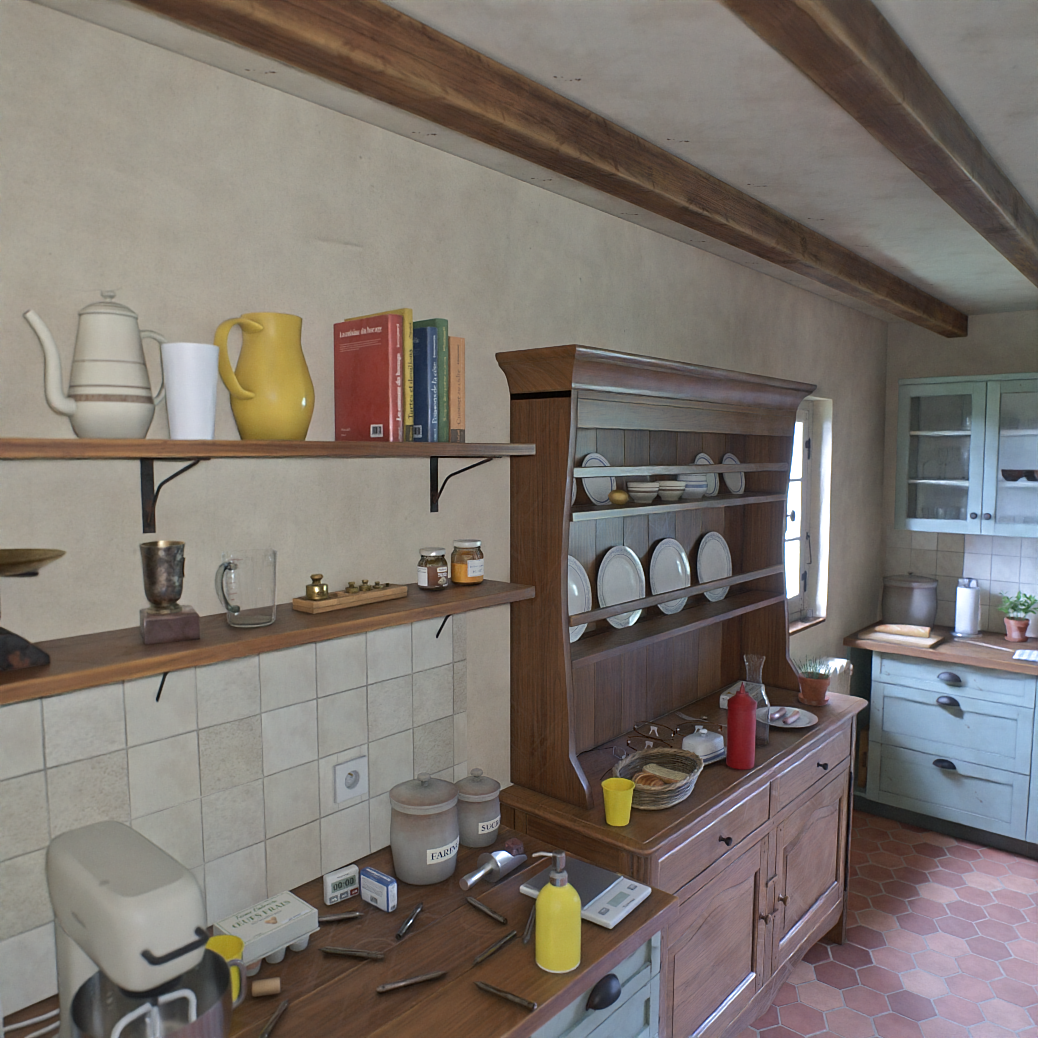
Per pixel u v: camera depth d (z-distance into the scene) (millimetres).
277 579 1597
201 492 1468
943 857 3548
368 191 1710
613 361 1988
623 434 2440
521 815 2073
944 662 3663
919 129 1449
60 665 1126
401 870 1677
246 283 1512
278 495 1588
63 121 1256
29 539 1256
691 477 2590
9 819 1242
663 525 2639
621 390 2090
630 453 2473
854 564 4081
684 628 2432
